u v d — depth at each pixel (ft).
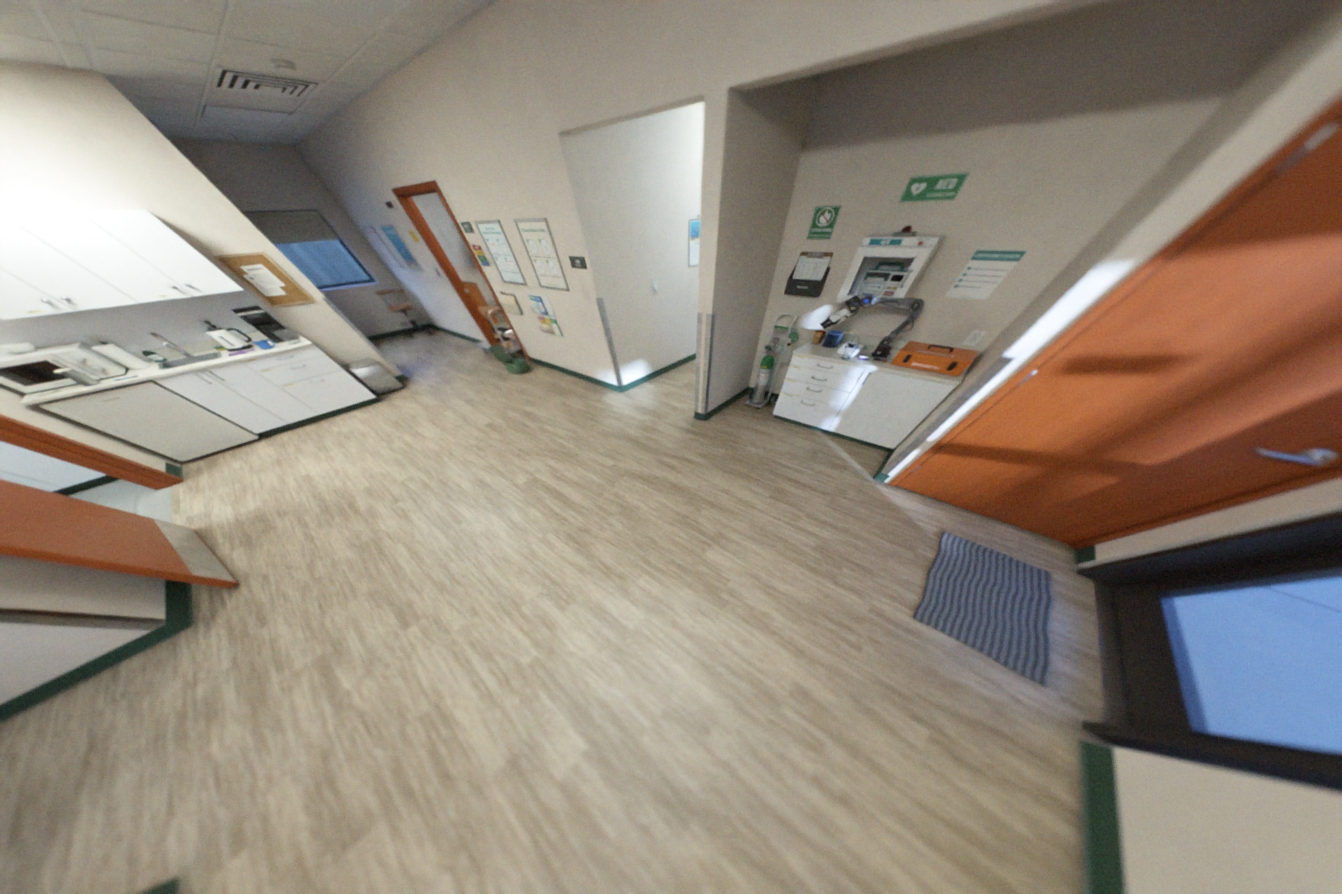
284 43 5.639
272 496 7.729
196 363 8.248
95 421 7.509
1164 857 2.710
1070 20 3.627
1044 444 4.821
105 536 5.026
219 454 9.291
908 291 5.995
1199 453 3.914
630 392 11.356
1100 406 4.134
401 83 7.038
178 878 3.200
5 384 6.779
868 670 4.364
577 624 5.016
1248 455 3.689
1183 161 3.254
